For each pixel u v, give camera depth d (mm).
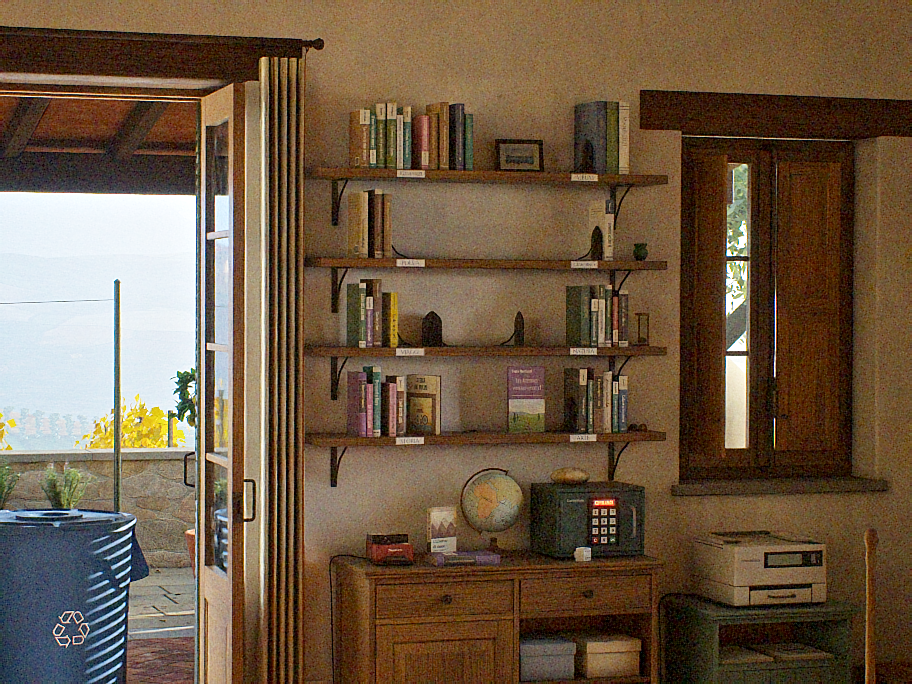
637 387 8547
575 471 8216
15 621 8665
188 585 13421
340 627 8115
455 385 8314
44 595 8652
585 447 8485
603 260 8226
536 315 8410
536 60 8387
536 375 8278
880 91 8850
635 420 8548
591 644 8060
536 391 8280
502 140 8255
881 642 8906
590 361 8483
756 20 8671
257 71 8044
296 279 8023
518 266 8117
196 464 9062
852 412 9059
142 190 11355
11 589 8646
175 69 7950
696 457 8804
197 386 8610
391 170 7956
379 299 7981
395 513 8251
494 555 7926
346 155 8161
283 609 7985
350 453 8191
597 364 8493
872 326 8901
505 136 8355
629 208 8520
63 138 11235
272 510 7973
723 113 8630
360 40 8168
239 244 7791
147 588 13281
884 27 8849
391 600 7771
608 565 8000
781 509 8753
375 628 7761
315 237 8131
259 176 7976
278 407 8014
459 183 8301
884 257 8872
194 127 11158
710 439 8596
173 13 7947
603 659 8082
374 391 7983
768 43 8690
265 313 7948
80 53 7841
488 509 8101
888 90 8861
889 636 8917
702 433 8654
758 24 8675
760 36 8678
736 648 8514
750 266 8861
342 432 8180
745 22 8657
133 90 8309
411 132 8238
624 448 8391
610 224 8256
